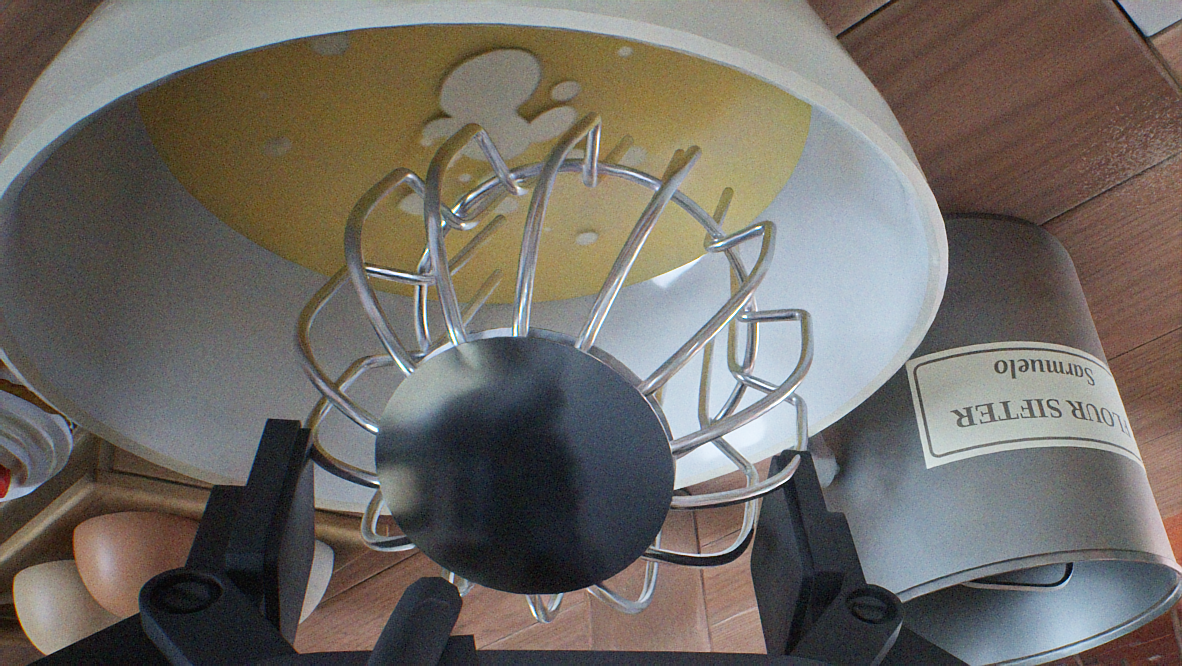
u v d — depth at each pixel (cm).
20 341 25.4
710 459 36.9
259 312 33.0
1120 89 39.8
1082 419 41.3
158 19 20.1
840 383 34.7
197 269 31.2
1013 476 39.3
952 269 42.9
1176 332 55.8
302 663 17.0
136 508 45.3
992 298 42.6
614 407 20.5
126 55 19.9
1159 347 56.7
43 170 24.5
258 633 18.2
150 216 29.6
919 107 38.7
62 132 20.3
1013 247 44.1
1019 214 45.0
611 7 20.7
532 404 20.4
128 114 27.7
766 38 22.6
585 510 21.3
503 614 71.1
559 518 21.3
